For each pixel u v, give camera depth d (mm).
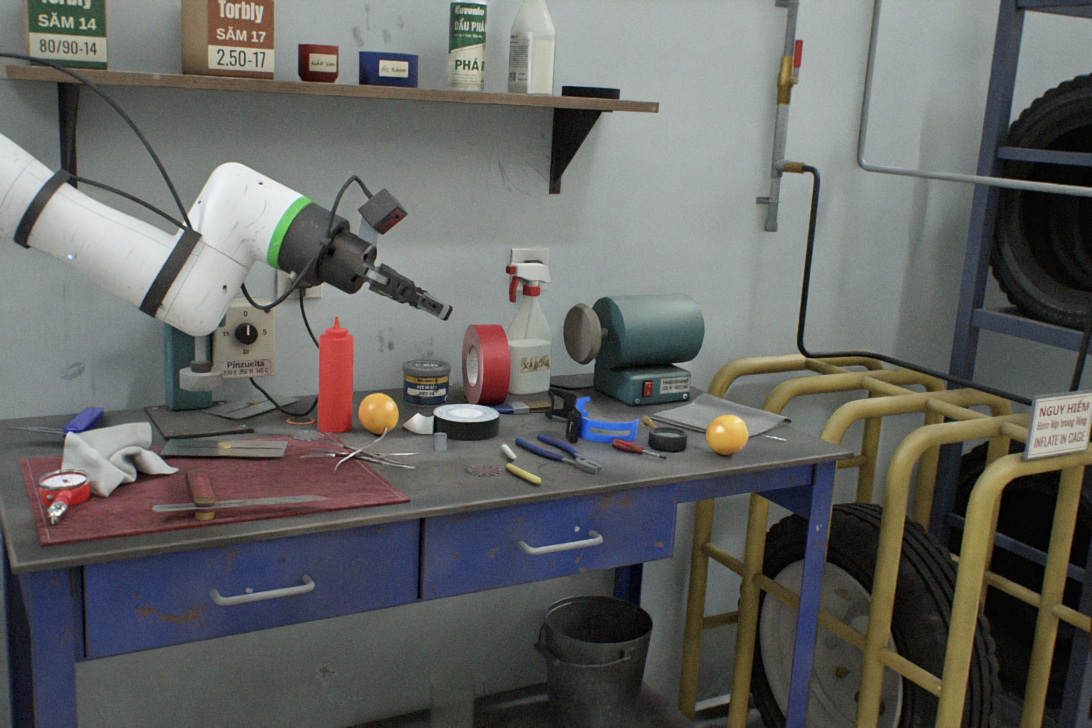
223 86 1720
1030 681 2374
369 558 1534
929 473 2591
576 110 2165
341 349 1833
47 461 1641
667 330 2130
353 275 1472
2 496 1509
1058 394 1877
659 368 2186
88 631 1372
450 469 1718
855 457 2737
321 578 1506
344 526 1492
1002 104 2491
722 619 2636
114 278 1443
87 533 1392
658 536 1771
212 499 1458
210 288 1467
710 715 2699
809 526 1938
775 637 2523
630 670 2227
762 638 2526
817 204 2383
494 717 2316
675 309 2152
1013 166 2561
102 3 1635
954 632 1918
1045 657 2349
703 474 1771
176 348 1883
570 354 2139
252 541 1436
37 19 1604
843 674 2876
